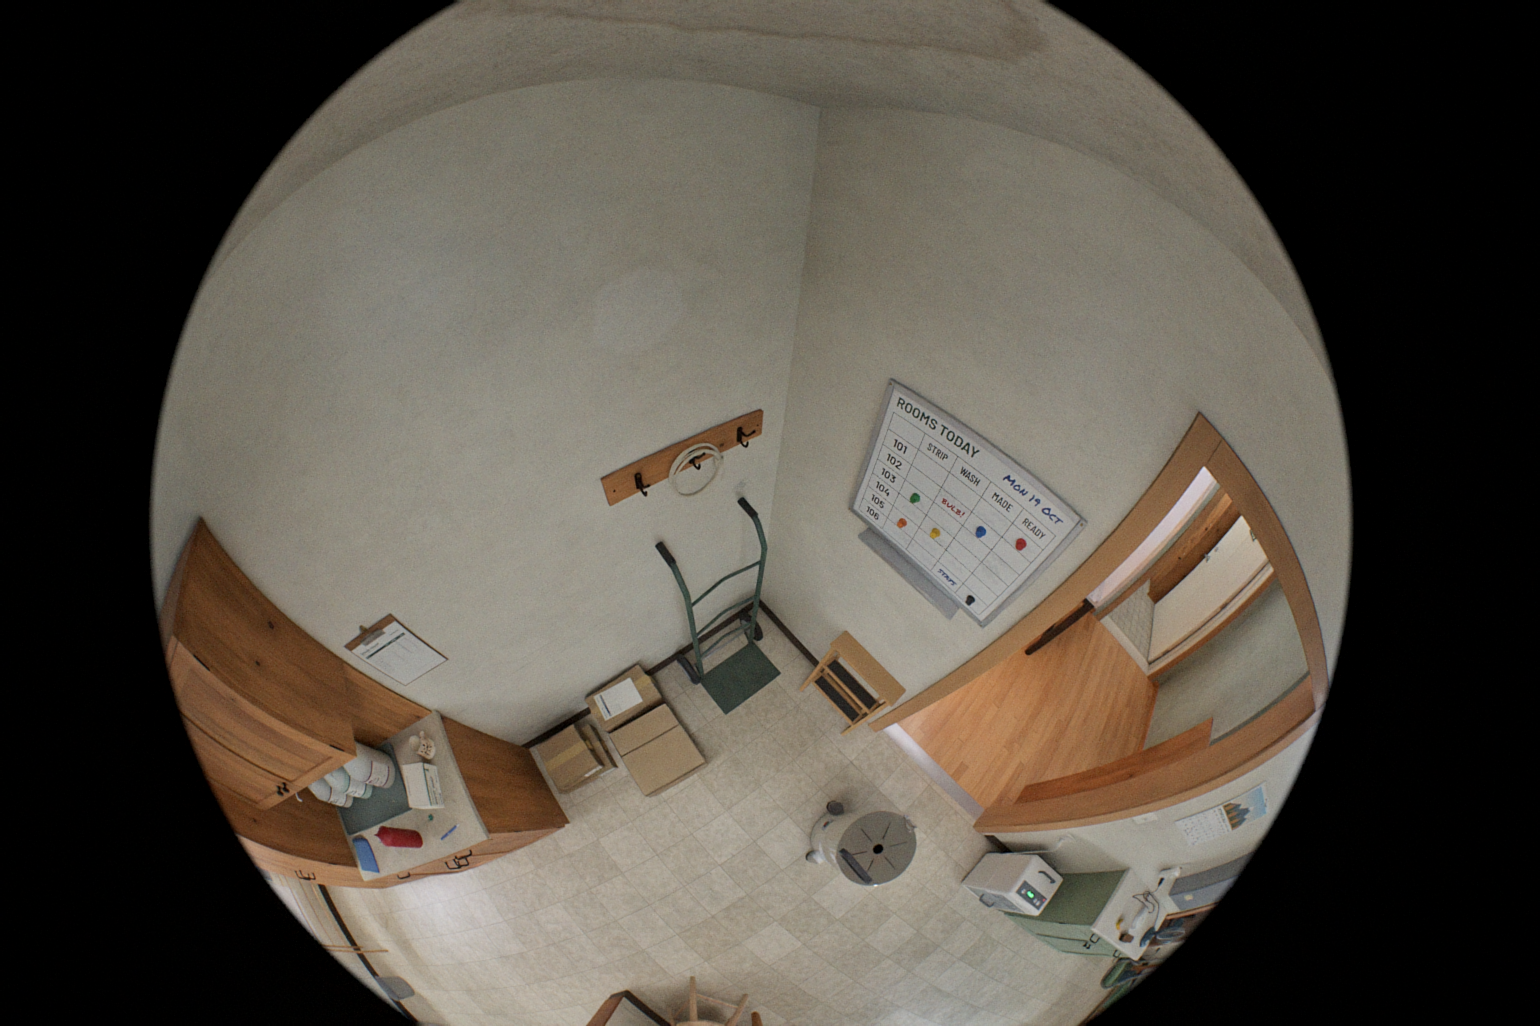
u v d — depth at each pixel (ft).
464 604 2.856
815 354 3.453
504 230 1.377
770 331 3.301
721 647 6.862
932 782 5.465
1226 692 2.619
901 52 0.528
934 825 4.889
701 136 1.578
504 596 3.177
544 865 4.023
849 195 2.163
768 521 5.763
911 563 3.691
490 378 1.956
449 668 3.111
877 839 3.472
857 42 0.532
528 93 0.748
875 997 2.375
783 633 7.479
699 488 4.187
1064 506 2.079
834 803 5.169
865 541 3.859
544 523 3.035
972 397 2.398
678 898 4.031
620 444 3.085
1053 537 2.259
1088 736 5.558
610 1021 1.368
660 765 4.960
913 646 4.316
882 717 5.679
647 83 1.068
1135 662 6.622
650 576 4.655
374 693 2.351
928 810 5.104
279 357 0.670
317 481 1.282
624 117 1.219
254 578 0.923
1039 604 2.565
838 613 5.426
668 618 5.694
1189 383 0.961
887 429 3.191
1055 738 5.703
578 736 5.155
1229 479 0.851
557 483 2.883
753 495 5.011
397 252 0.987
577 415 2.620
